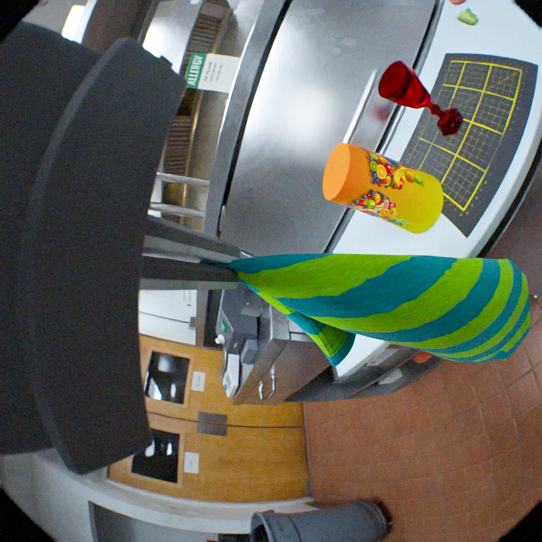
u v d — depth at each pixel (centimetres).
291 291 9.7
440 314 9.6
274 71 30.6
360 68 25.6
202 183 71.7
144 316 251.5
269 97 34.0
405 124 26.9
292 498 139.4
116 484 93.0
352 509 70.2
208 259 7.9
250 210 49.3
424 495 53.4
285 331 45.0
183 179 70.0
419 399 95.8
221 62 39.1
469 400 64.9
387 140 31.3
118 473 105.5
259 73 38.0
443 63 15.9
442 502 39.8
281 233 49.6
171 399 574.9
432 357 83.4
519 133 8.7
